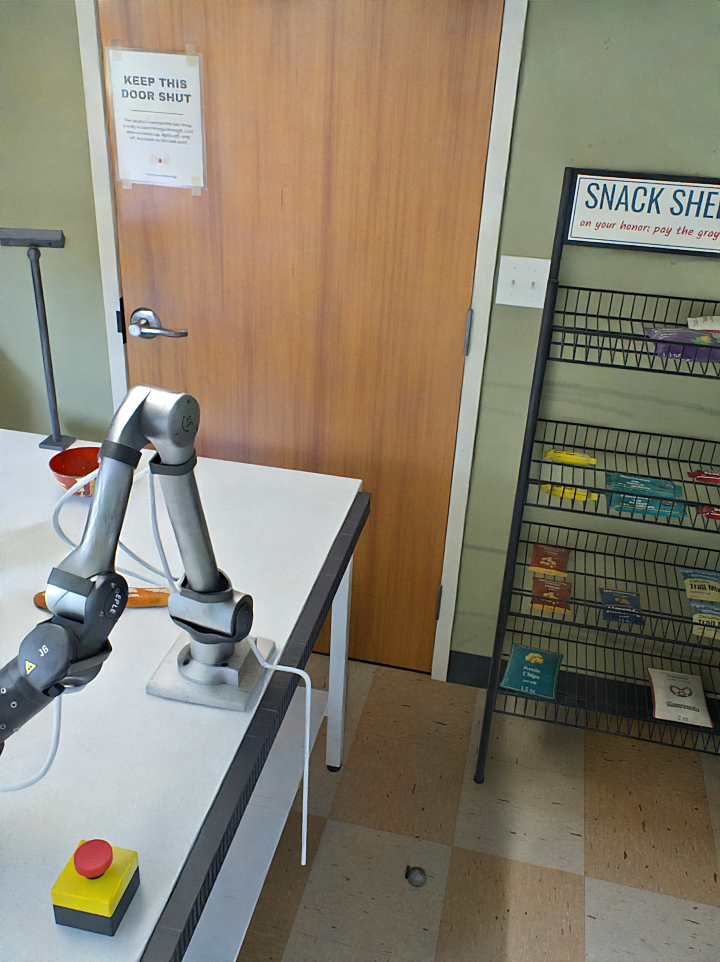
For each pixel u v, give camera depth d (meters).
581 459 2.062
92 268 2.288
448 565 2.430
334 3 1.889
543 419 2.160
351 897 1.957
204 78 2.016
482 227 2.011
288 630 1.441
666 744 2.091
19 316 2.400
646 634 2.400
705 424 2.109
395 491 2.379
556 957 1.858
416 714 2.480
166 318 2.304
